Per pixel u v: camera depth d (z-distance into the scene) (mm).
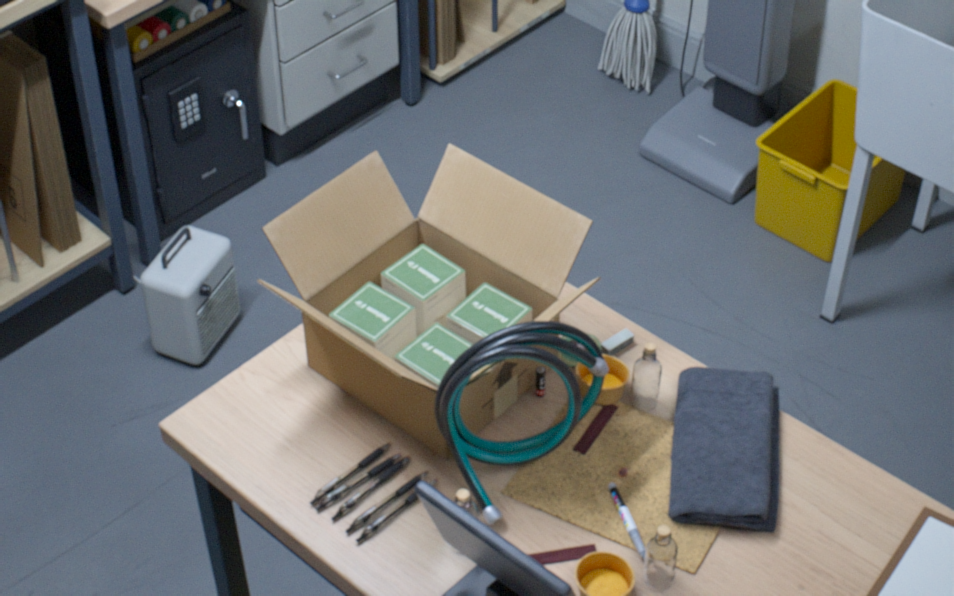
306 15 3762
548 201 2206
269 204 3858
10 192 3348
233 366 3402
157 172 3618
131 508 3055
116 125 3588
